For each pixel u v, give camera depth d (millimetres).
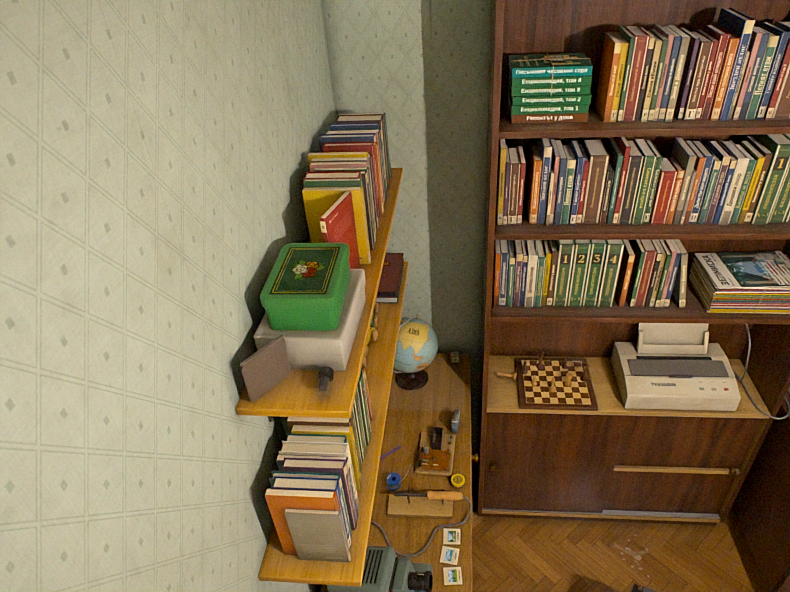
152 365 753
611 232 1667
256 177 1127
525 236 1686
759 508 2200
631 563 2368
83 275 614
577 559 2395
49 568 565
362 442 1338
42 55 550
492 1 1500
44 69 553
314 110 1558
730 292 1781
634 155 1585
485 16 1621
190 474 861
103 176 647
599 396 2135
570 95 1498
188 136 847
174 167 807
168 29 786
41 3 548
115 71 667
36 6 541
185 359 843
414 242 2087
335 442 1166
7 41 507
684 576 2312
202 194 894
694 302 1882
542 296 1888
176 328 816
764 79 1431
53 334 569
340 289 1093
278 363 1050
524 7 1576
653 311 1855
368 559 1466
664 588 2278
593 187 1645
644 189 1627
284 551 1173
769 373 2030
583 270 1810
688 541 2431
